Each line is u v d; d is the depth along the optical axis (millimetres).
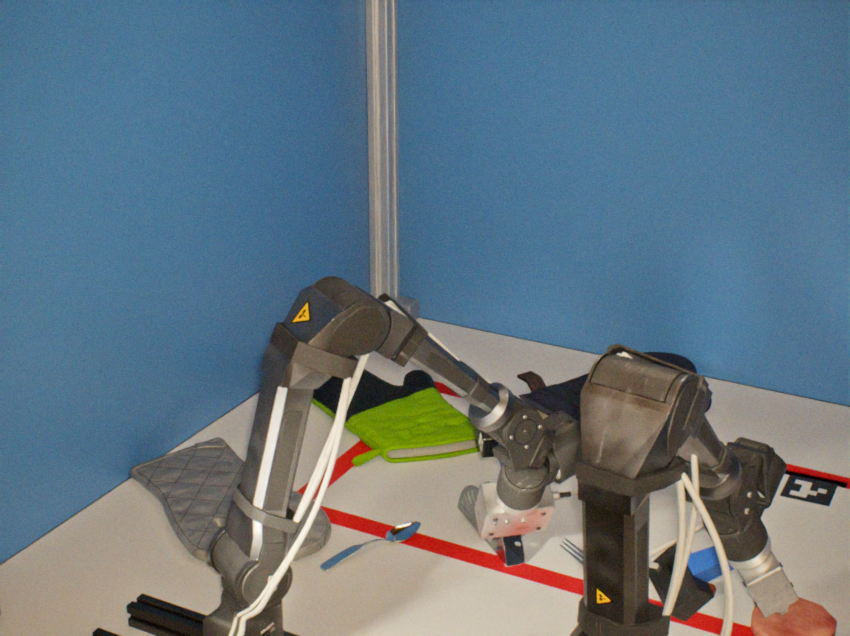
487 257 2378
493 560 1749
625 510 1146
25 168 1654
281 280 2205
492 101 2272
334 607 1655
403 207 2426
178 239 1946
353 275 2409
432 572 1725
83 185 1751
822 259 2095
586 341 2340
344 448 2028
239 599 1410
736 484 1350
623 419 1143
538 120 2244
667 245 2210
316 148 2226
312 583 1702
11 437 1717
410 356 1421
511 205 2321
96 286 1808
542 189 2283
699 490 1353
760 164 2092
